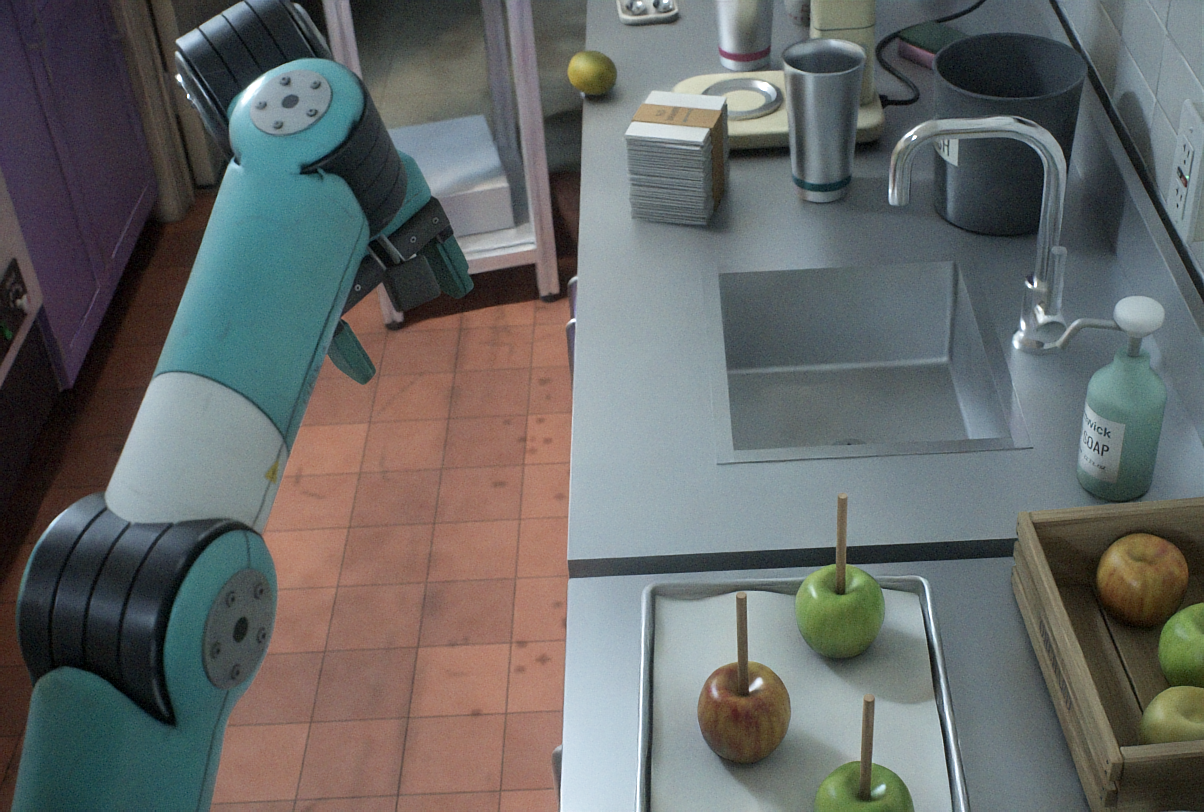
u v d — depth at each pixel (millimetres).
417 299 849
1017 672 1334
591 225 1931
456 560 2823
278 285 761
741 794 1246
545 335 3349
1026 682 1325
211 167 3884
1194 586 1390
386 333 3387
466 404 3178
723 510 1513
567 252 3599
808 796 1241
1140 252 1721
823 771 1259
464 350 3323
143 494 727
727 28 2194
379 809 2403
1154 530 1367
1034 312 1644
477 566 2808
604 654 1376
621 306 1791
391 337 3375
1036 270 1641
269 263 761
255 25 829
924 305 1862
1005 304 1753
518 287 3498
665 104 1927
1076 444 1561
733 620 1391
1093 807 1206
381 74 4363
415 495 2968
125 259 3473
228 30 830
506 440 3081
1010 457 1551
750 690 1253
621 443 1601
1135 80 1826
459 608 2729
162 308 3510
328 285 778
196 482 730
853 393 1869
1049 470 1533
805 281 1840
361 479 3013
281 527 2918
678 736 1295
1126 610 1329
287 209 769
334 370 3293
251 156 778
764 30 2198
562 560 2808
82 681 704
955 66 1881
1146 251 1699
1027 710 1302
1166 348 1646
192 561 709
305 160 773
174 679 701
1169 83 1704
